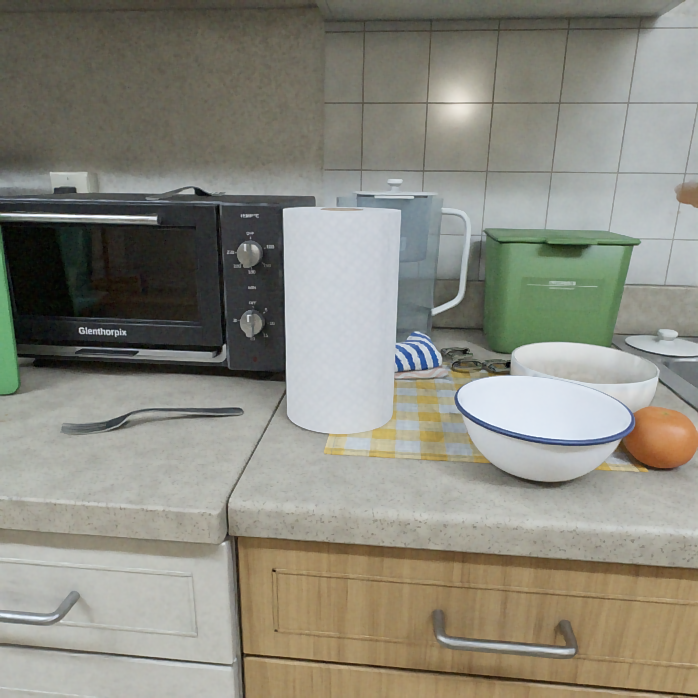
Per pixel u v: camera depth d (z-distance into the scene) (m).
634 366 0.674
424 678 0.521
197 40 0.948
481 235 0.988
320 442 0.581
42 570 0.514
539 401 0.592
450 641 0.463
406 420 0.634
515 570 0.477
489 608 0.491
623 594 0.474
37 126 1.016
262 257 0.688
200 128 0.989
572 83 0.904
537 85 0.910
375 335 0.576
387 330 0.588
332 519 0.467
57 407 0.660
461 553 0.478
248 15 0.929
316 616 0.512
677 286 0.975
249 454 0.557
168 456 0.548
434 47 0.909
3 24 0.971
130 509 0.467
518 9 0.839
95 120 1.003
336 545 0.487
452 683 0.519
